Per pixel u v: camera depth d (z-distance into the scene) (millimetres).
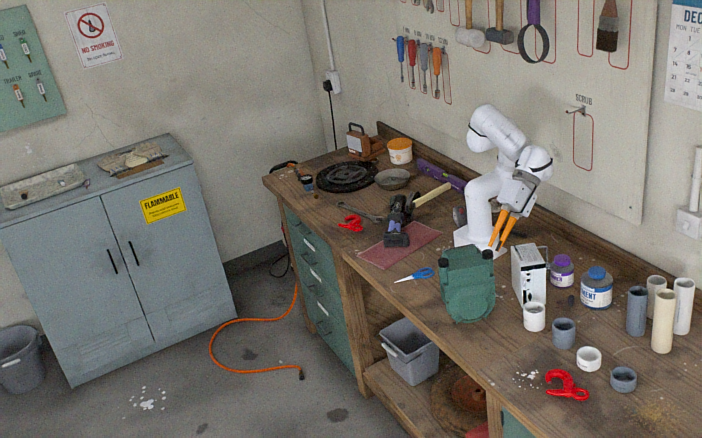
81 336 3310
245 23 3567
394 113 3162
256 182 3954
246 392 3212
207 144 3722
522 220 2479
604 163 2016
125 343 3443
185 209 3314
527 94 2216
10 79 3113
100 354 3398
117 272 3229
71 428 3179
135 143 3522
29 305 3593
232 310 3706
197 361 3461
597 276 1958
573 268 2082
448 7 2431
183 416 3138
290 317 3661
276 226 4134
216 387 3273
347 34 3303
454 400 2635
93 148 3441
